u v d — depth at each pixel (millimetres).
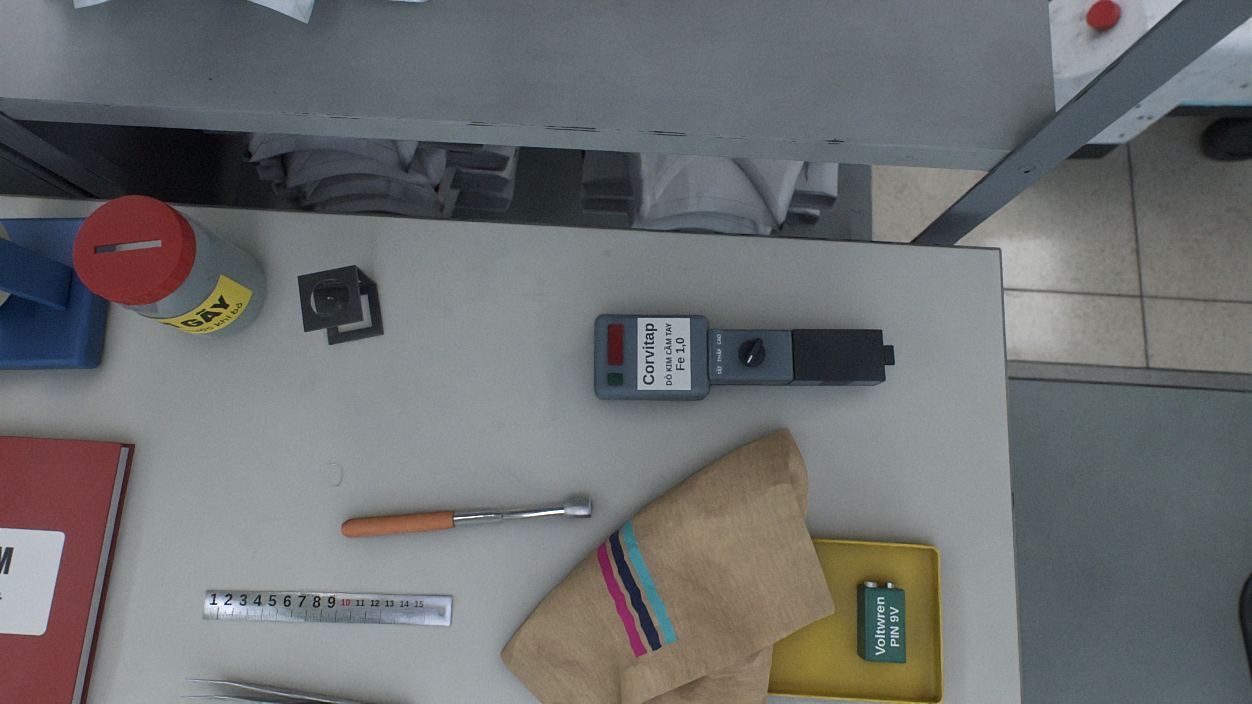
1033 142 443
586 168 769
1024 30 480
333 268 531
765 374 484
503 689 473
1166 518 1235
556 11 483
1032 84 472
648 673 427
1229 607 1206
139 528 494
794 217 819
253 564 489
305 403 511
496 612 483
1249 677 1184
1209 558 1222
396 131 485
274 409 510
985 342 519
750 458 463
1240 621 1199
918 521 494
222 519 495
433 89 472
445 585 486
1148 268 1324
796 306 525
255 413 510
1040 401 1275
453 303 526
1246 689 1180
